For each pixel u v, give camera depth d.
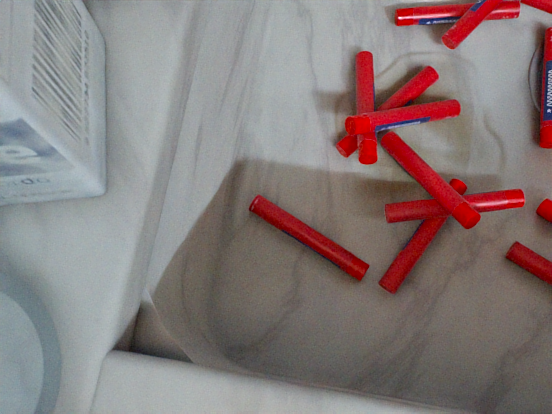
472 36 0.458
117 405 0.214
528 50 0.453
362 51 0.444
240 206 0.429
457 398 0.389
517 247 0.401
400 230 0.420
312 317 0.407
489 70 0.450
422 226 0.408
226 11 0.323
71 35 0.208
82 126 0.211
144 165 0.238
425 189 0.400
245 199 0.431
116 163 0.238
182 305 0.319
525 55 0.452
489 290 0.407
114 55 0.251
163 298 0.273
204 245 0.365
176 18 0.255
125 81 0.248
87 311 0.223
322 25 0.465
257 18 0.424
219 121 0.351
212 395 0.214
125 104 0.245
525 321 0.400
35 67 0.174
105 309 0.223
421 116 0.415
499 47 0.454
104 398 0.215
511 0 0.452
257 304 0.411
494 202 0.397
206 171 0.337
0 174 0.200
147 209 0.239
